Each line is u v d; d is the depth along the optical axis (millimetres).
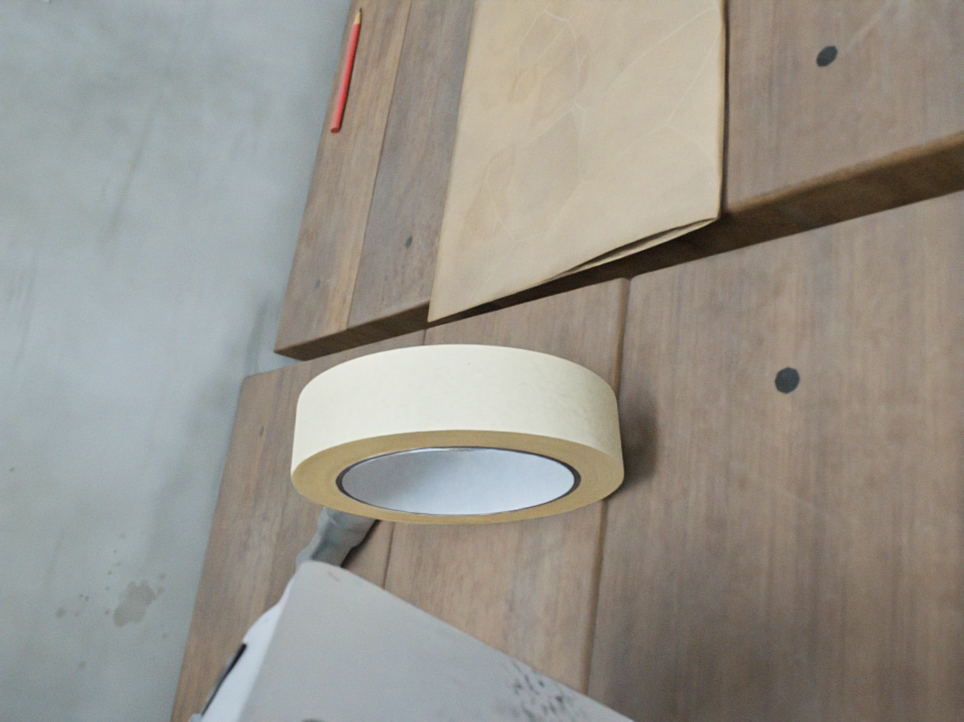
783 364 224
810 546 203
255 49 677
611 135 338
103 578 551
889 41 246
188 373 608
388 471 276
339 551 386
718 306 250
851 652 187
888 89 242
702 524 232
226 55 659
